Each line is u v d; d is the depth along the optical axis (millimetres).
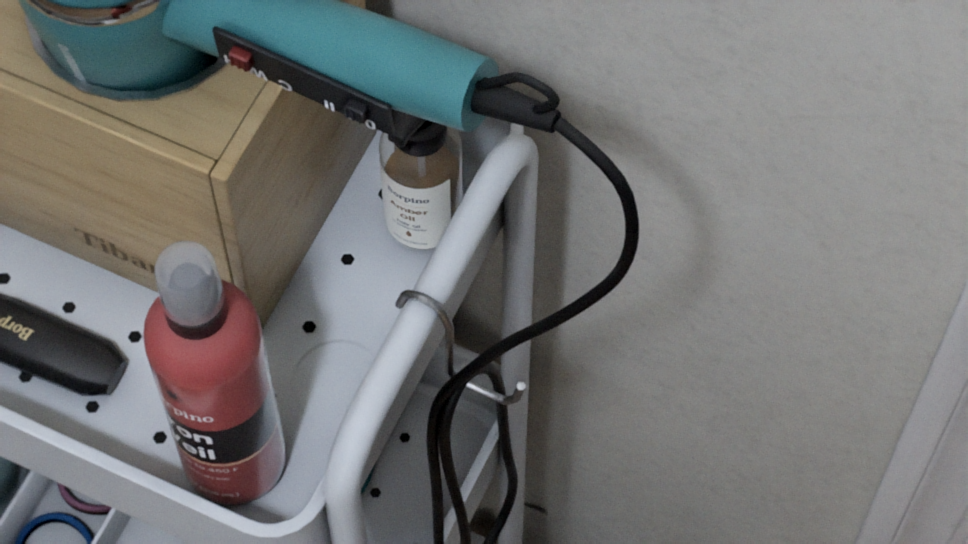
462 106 836
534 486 1516
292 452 1015
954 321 1040
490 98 839
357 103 858
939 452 1168
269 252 1004
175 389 890
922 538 1277
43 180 996
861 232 1043
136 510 986
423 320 930
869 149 981
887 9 890
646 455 1383
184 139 918
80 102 952
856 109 959
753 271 1122
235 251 965
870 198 1014
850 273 1080
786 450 1284
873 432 1214
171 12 882
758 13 932
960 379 1083
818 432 1245
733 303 1161
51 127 942
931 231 1015
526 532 1601
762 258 1107
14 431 967
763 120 1000
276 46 866
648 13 969
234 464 956
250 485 982
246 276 987
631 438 1371
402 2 1055
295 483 1008
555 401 1376
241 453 949
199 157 913
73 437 1018
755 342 1187
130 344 1040
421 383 1361
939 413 1123
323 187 1043
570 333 1283
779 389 1222
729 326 1185
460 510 1078
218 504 1003
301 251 1051
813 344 1159
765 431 1275
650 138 1058
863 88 944
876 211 1022
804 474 1301
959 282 1041
